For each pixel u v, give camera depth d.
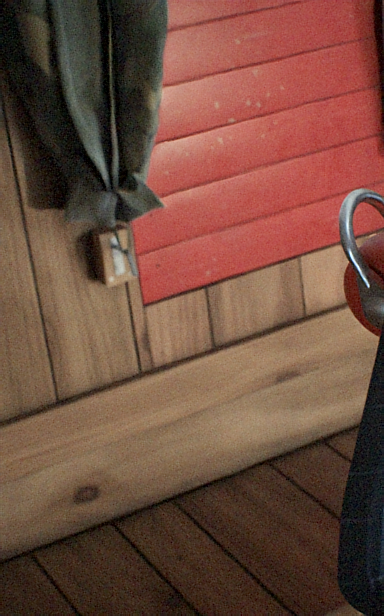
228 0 2.433
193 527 2.640
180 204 2.530
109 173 2.279
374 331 0.281
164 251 2.547
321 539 2.545
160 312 2.585
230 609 2.378
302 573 2.451
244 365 2.698
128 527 2.668
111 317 2.537
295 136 2.602
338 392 2.871
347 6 2.558
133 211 2.351
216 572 2.489
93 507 2.665
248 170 2.580
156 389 2.616
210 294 2.626
